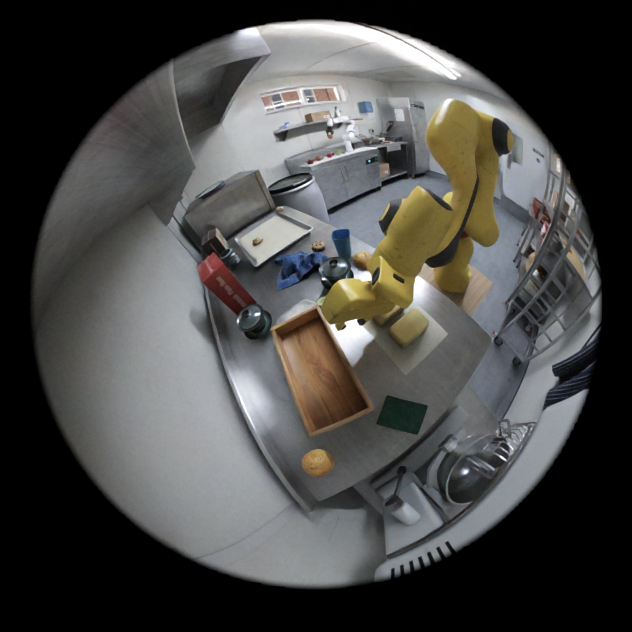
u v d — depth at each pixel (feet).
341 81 4.214
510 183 4.065
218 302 2.319
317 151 6.606
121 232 0.874
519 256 4.037
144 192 0.795
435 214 0.624
